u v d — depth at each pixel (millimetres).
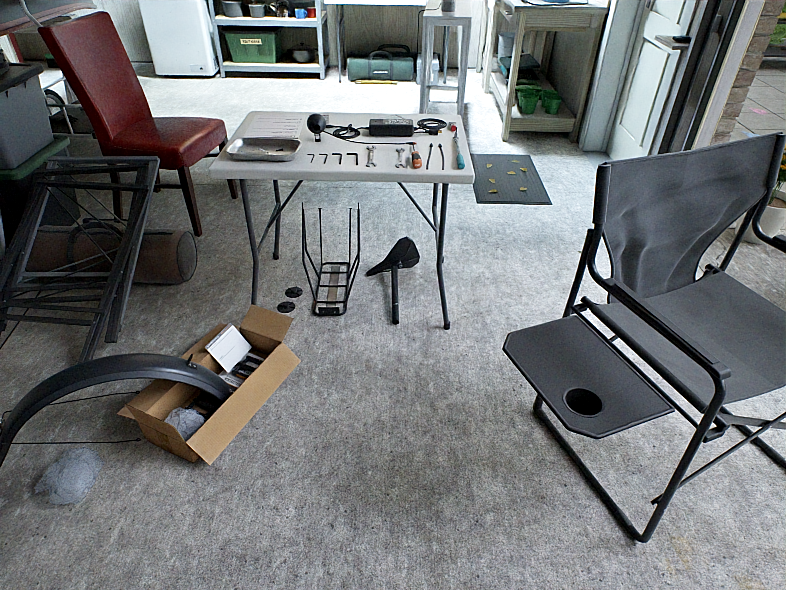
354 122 2163
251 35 4999
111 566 1447
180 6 4746
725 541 1523
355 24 5319
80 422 1834
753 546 1513
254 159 1838
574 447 1776
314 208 3085
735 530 1550
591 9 3382
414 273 2572
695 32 2199
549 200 3190
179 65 5049
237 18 4891
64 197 2797
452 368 2063
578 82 3941
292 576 1432
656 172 1438
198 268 2585
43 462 1705
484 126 4196
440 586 1415
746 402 1942
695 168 1486
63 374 1660
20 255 2272
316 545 1500
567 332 1473
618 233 1463
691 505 1612
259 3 4910
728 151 1497
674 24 2873
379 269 2547
